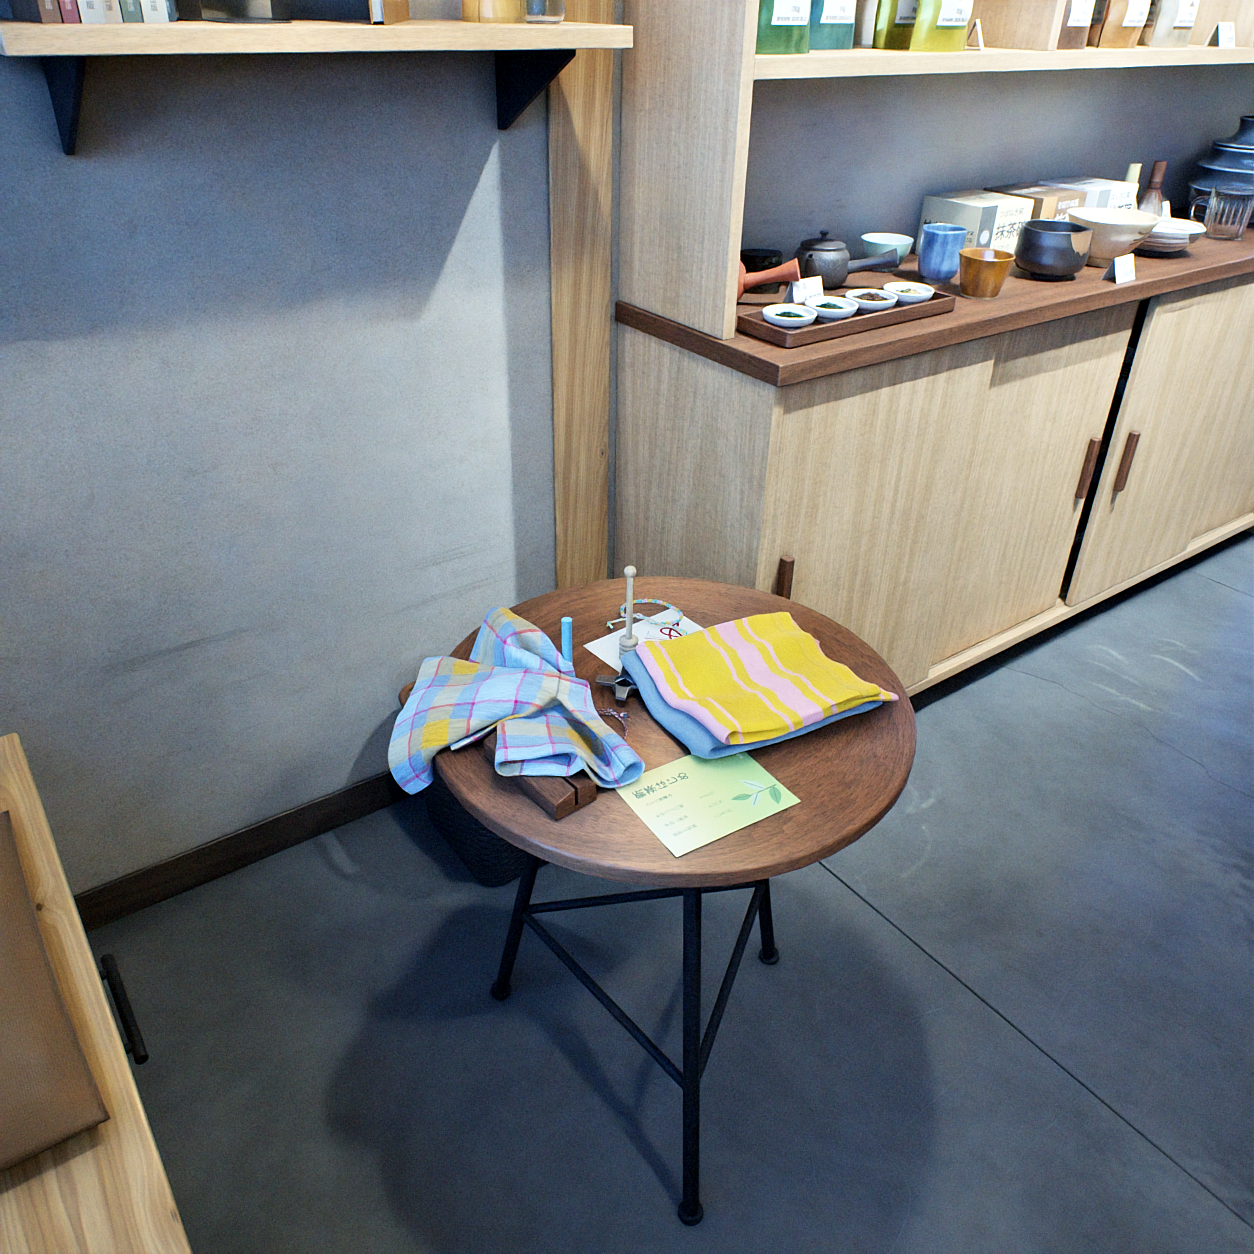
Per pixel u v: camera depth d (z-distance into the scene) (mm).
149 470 1212
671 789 895
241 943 1420
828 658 1042
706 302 1344
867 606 1634
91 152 1041
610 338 1528
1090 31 1653
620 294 1494
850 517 1505
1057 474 1855
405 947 1420
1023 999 1368
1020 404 1683
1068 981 1395
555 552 1643
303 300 1233
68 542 1193
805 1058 1285
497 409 1464
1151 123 2084
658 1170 1159
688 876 814
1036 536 1908
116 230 1085
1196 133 2196
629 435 1581
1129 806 1701
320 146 1169
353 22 1036
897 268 1716
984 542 1806
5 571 1166
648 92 1317
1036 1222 1119
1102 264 1752
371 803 1638
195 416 1217
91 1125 734
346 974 1379
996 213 1699
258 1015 1322
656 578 1217
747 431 1352
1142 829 1654
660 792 891
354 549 1424
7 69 973
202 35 884
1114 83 1957
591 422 1566
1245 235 2024
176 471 1232
